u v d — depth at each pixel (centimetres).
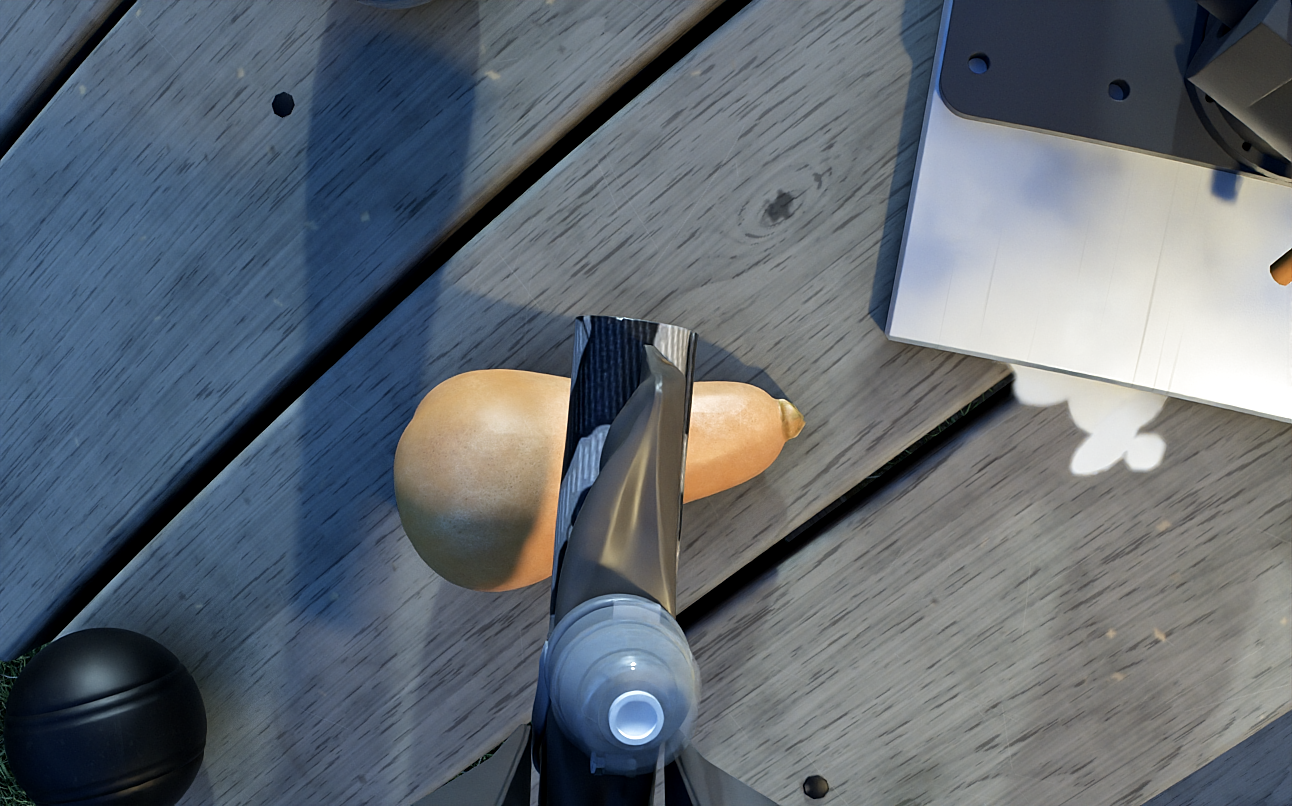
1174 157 32.5
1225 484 36.7
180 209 40.1
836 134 35.8
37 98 40.4
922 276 35.6
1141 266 34.3
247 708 45.5
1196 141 32.0
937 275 35.5
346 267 39.7
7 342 42.8
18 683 40.3
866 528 39.3
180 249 40.5
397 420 41.0
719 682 41.8
